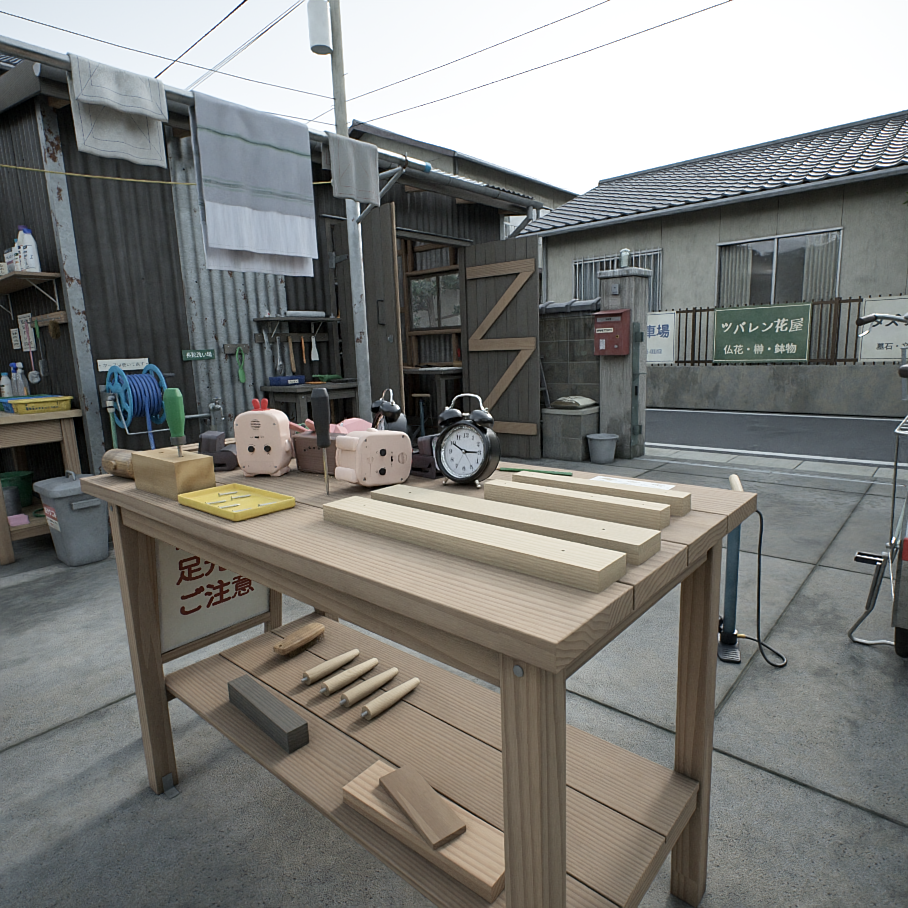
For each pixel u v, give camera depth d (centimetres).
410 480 114.4
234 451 130.9
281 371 397.9
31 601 253.4
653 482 105.9
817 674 178.2
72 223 303.7
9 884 116.3
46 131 291.2
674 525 81.0
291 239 165.9
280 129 160.7
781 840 120.1
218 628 166.1
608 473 459.9
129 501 110.4
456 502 87.8
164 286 341.7
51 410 310.9
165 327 343.7
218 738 158.4
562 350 553.8
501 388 528.7
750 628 207.8
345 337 430.5
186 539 106.7
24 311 359.9
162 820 131.0
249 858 120.3
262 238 160.1
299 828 127.5
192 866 118.9
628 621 73.3
